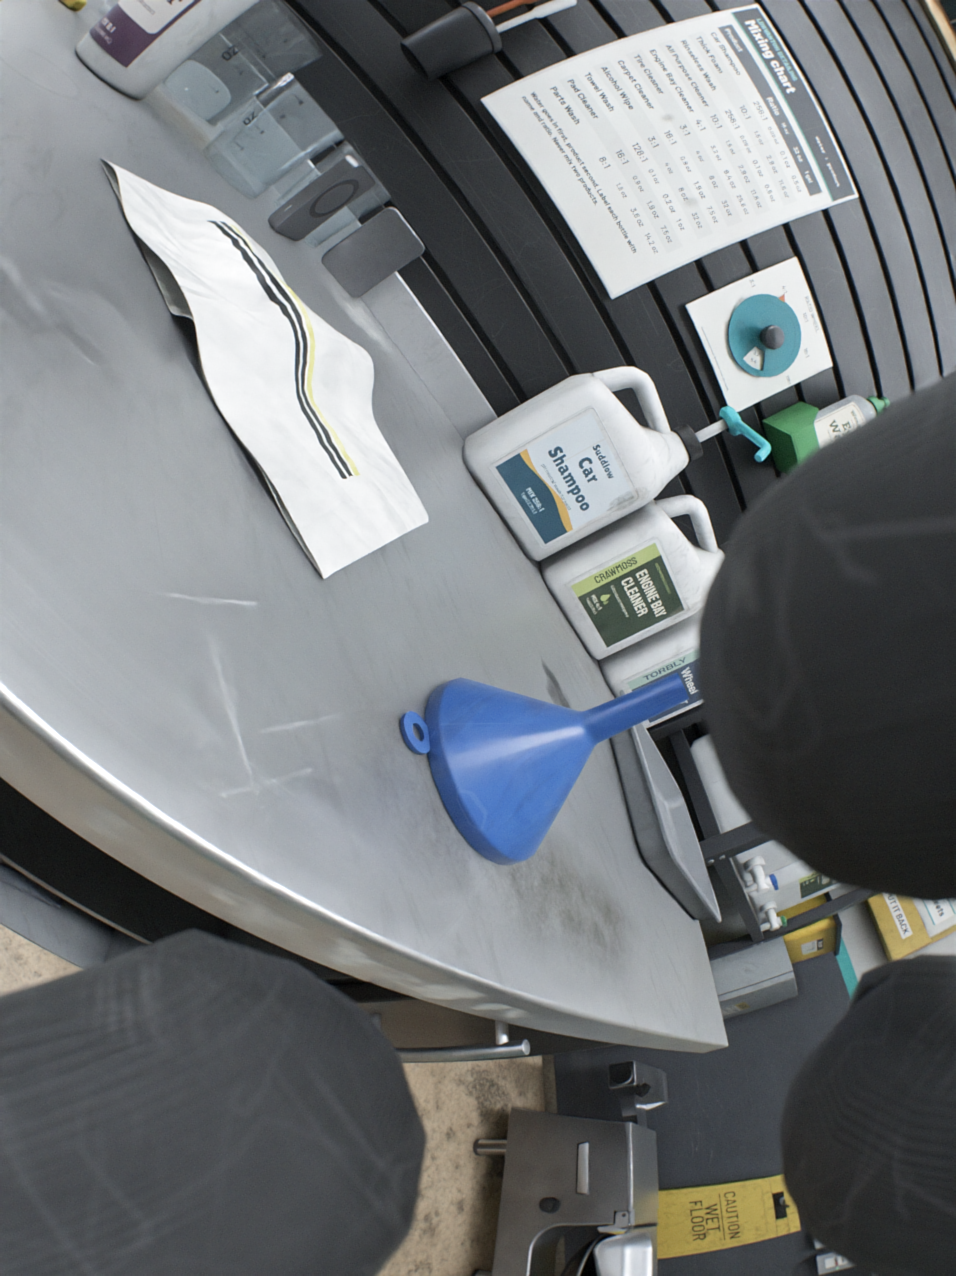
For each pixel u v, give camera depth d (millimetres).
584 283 527
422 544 304
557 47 318
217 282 191
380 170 427
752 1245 636
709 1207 790
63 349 102
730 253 473
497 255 509
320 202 334
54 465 92
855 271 456
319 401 248
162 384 141
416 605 253
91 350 113
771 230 444
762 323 515
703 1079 1187
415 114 381
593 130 385
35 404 90
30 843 320
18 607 75
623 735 547
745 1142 939
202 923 440
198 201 224
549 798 199
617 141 392
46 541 85
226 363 172
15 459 82
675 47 296
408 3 276
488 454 537
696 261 496
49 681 76
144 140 184
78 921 551
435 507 367
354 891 125
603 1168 808
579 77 340
